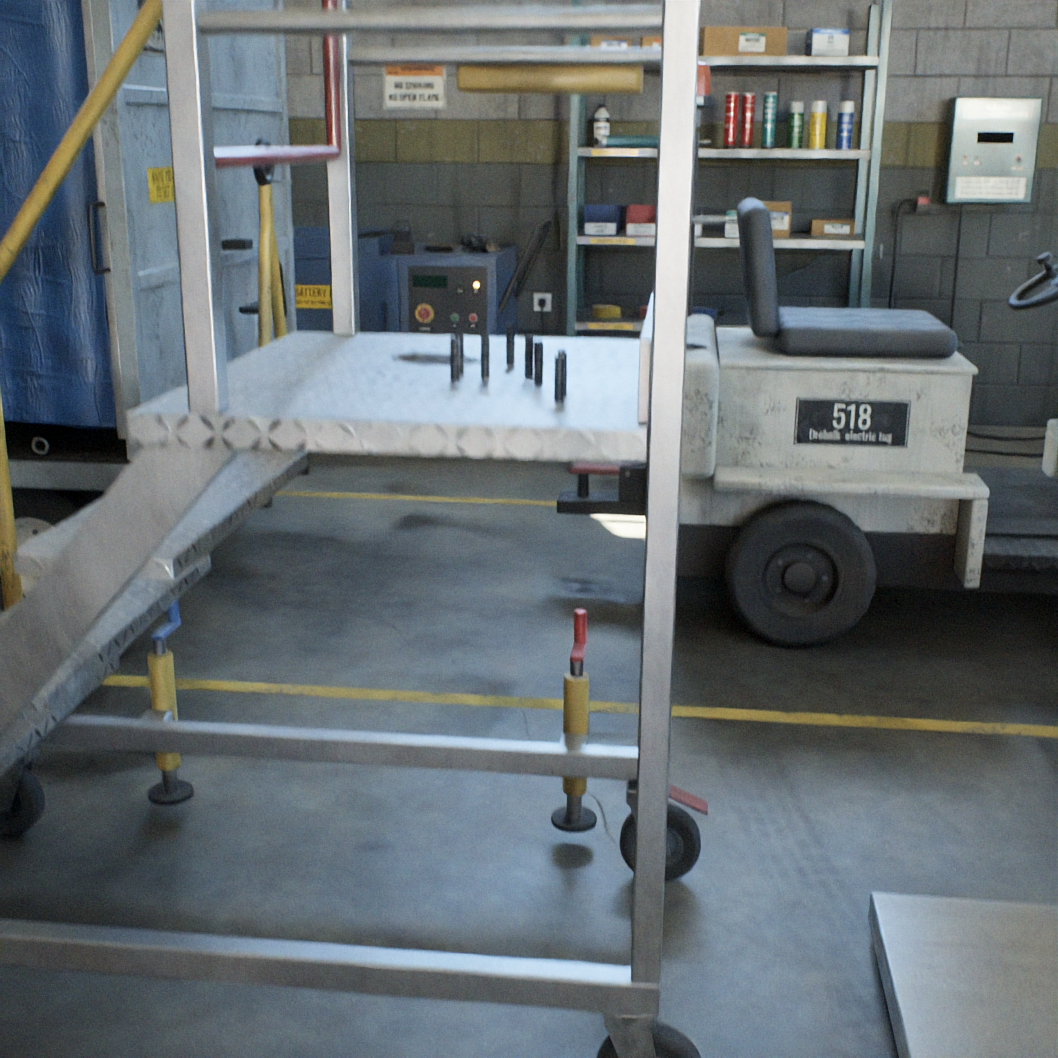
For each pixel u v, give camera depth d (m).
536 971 1.797
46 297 3.386
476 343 2.194
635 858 1.718
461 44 6.205
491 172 6.355
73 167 3.279
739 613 3.581
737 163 6.209
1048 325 6.249
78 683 1.891
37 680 1.753
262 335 3.914
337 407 1.672
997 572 3.615
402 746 2.471
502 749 2.450
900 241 6.224
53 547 1.767
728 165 6.220
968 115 5.872
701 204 6.280
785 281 6.335
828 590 3.570
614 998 1.780
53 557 1.740
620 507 3.969
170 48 1.497
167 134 3.525
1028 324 6.258
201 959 1.842
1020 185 5.929
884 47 5.559
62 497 3.632
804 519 3.481
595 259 6.412
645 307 6.158
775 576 3.577
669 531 1.588
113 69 2.186
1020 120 5.853
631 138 5.923
